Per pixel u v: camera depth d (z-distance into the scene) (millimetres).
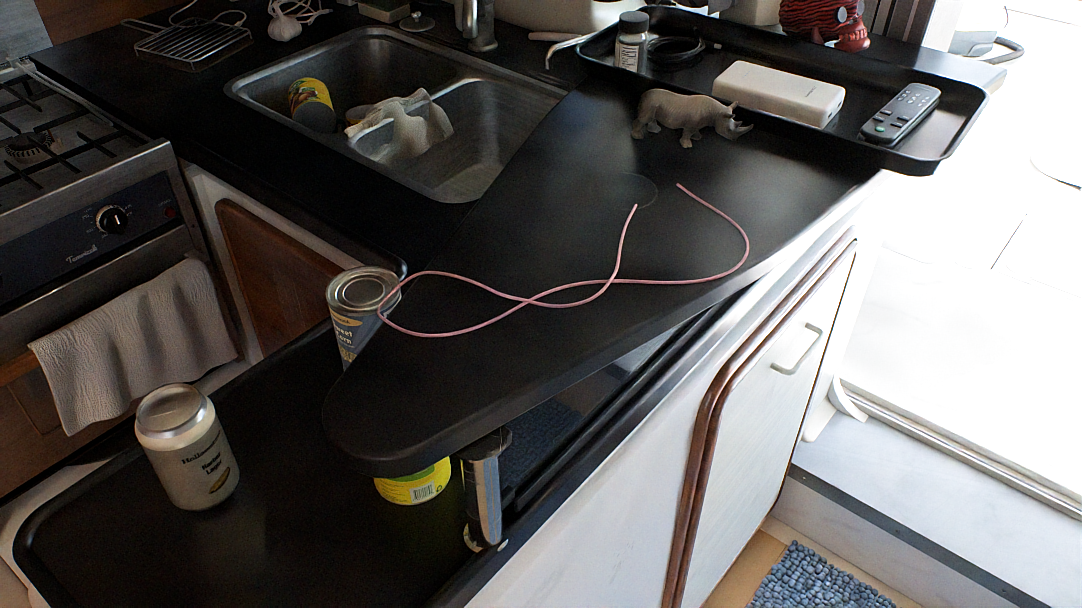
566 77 1449
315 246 1193
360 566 720
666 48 1125
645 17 1015
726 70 1010
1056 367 2173
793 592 1671
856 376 2152
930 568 1588
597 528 900
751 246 791
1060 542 1532
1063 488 1607
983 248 2569
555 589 876
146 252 1308
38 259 1186
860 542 1679
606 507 893
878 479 1644
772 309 1087
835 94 959
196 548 735
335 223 1105
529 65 1487
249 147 1270
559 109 1004
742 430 1180
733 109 960
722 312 963
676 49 1122
